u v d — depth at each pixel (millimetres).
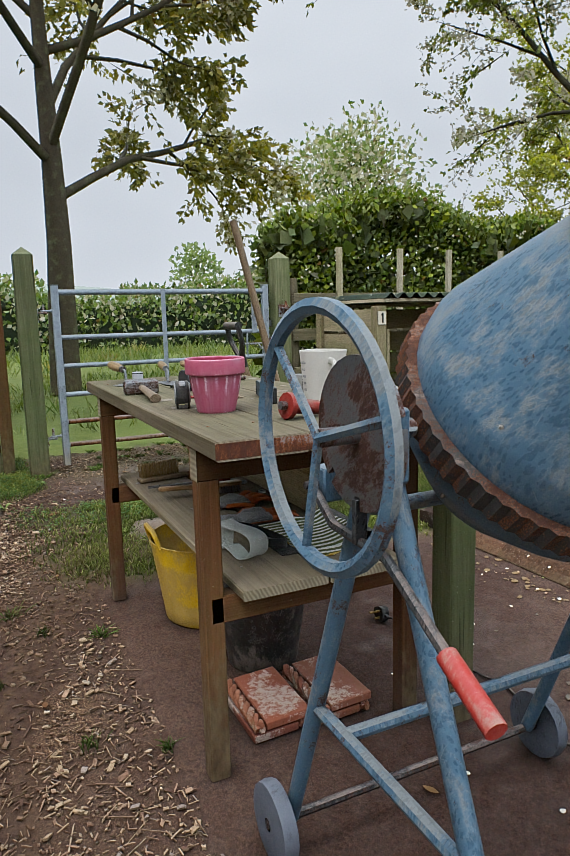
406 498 824
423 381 895
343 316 718
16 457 4904
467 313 856
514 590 2408
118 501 2348
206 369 1496
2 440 4351
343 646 2033
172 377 2516
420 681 1830
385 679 1842
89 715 1721
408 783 1432
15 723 1686
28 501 3765
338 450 881
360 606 2308
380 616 2177
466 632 1610
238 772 1480
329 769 1483
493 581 2492
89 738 1590
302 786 1182
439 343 873
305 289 5442
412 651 1642
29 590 2514
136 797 1418
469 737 1582
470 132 7486
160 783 1458
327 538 1654
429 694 784
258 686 1724
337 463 887
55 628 2198
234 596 1408
